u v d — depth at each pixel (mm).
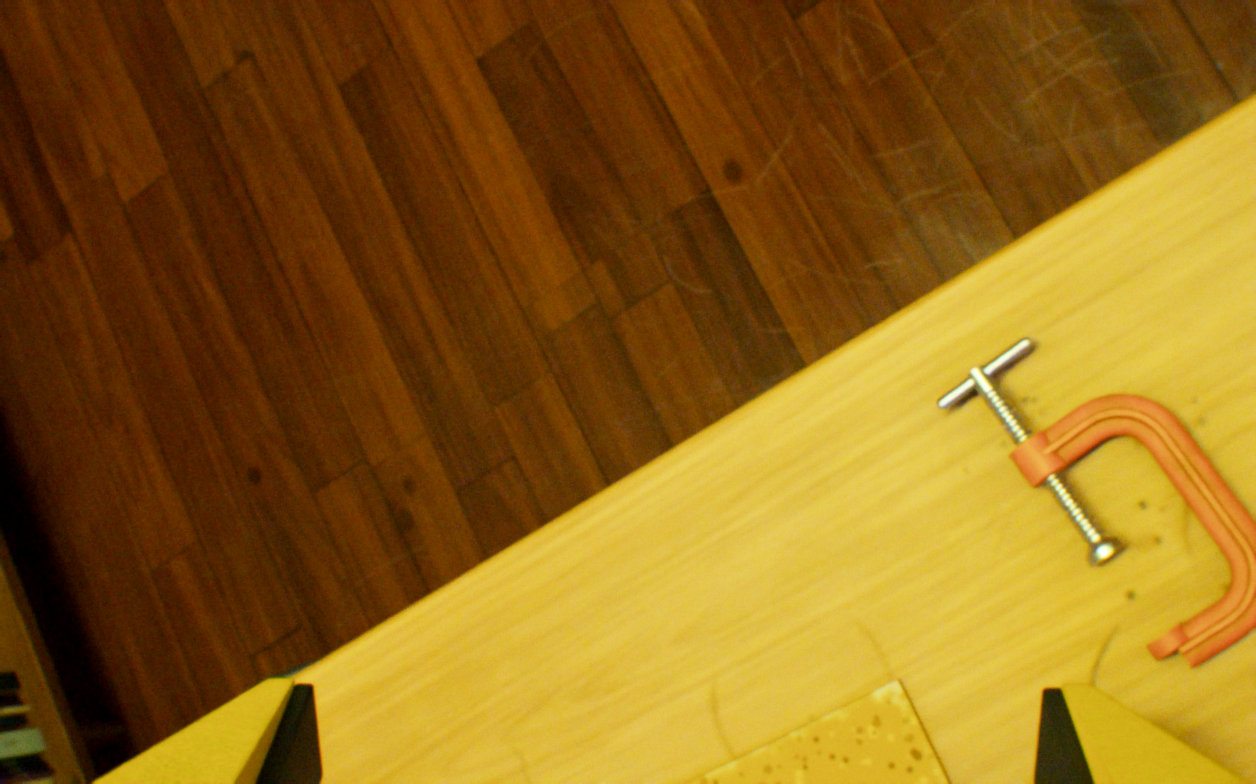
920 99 1356
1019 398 563
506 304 1484
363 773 648
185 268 1619
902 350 580
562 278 1465
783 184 1395
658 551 608
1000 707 558
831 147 1381
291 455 1557
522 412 1470
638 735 606
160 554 1606
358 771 649
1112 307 554
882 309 1355
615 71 1461
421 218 1523
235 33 1618
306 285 1565
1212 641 521
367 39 1560
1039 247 565
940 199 1344
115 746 1610
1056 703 168
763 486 595
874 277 1360
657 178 1438
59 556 1653
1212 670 533
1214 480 527
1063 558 554
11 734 1440
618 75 1459
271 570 1556
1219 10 1271
